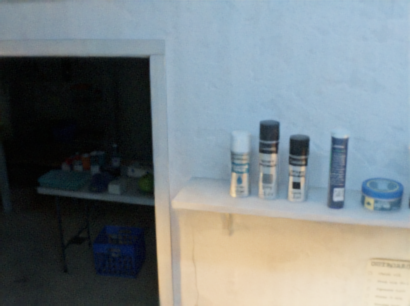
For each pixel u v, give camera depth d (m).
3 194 5.590
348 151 1.851
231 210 1.777
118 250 4.735
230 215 2.032
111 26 1.922
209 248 2.095
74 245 5.031
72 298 4.225
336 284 2.013
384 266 1.929
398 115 1.772
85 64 6.770
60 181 4.273
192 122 1.958
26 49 2.016
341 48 1.754
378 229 1.908
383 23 1.695
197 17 1.839
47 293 4.283
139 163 4.598
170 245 2.118
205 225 2.069
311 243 1.987
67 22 1.957
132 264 4.719
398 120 1.777
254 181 1.968
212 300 2.165
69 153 6.012
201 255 2.113
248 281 2.098
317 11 1.736
